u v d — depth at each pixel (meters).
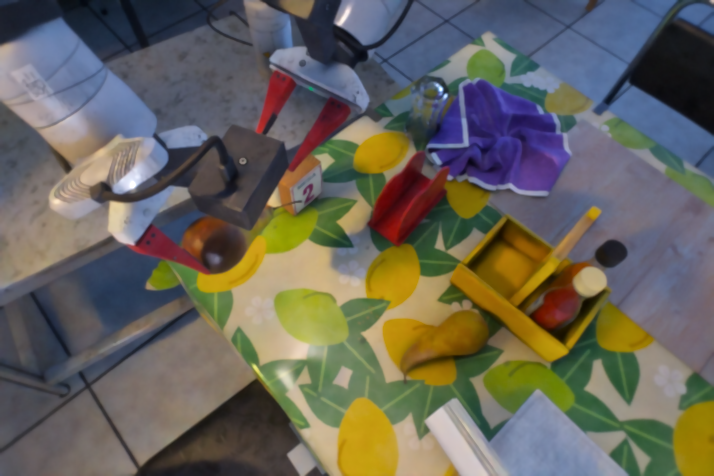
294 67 0.521
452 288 0.698
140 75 1.114
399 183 0.717
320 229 0.742
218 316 0.670
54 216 0.925
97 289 1.475
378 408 0.614
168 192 0.416
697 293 0.699
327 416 0.609
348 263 0.714
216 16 2.112
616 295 0.695
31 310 1.438
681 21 0.951
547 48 2.052
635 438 0.603
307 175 0.693
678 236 0.745
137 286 1.482
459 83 0.902
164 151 0.338
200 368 1.364
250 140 0.343
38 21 0.292
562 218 0.757
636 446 0.598
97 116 0.333
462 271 0.649
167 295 1.470
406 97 0.882
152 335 1.408
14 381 1.122
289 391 0.623
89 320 1.426
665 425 0.611
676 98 1.034
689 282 0.707
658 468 0.587
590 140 0.837
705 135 1.829
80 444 1.262
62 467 1.234
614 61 2.020
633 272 0.713
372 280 0.702
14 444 1.259
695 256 0.729
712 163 1.763
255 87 1.103
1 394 1.319
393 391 0.625
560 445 0.596
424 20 2.126
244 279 0.698
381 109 0.866
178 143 0.418
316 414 0.609
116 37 2.033
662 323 0.675
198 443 0.856
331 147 0.821
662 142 1.808
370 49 0.510
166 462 0.841
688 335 0.667
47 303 1.450
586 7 2.172
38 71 0.299
